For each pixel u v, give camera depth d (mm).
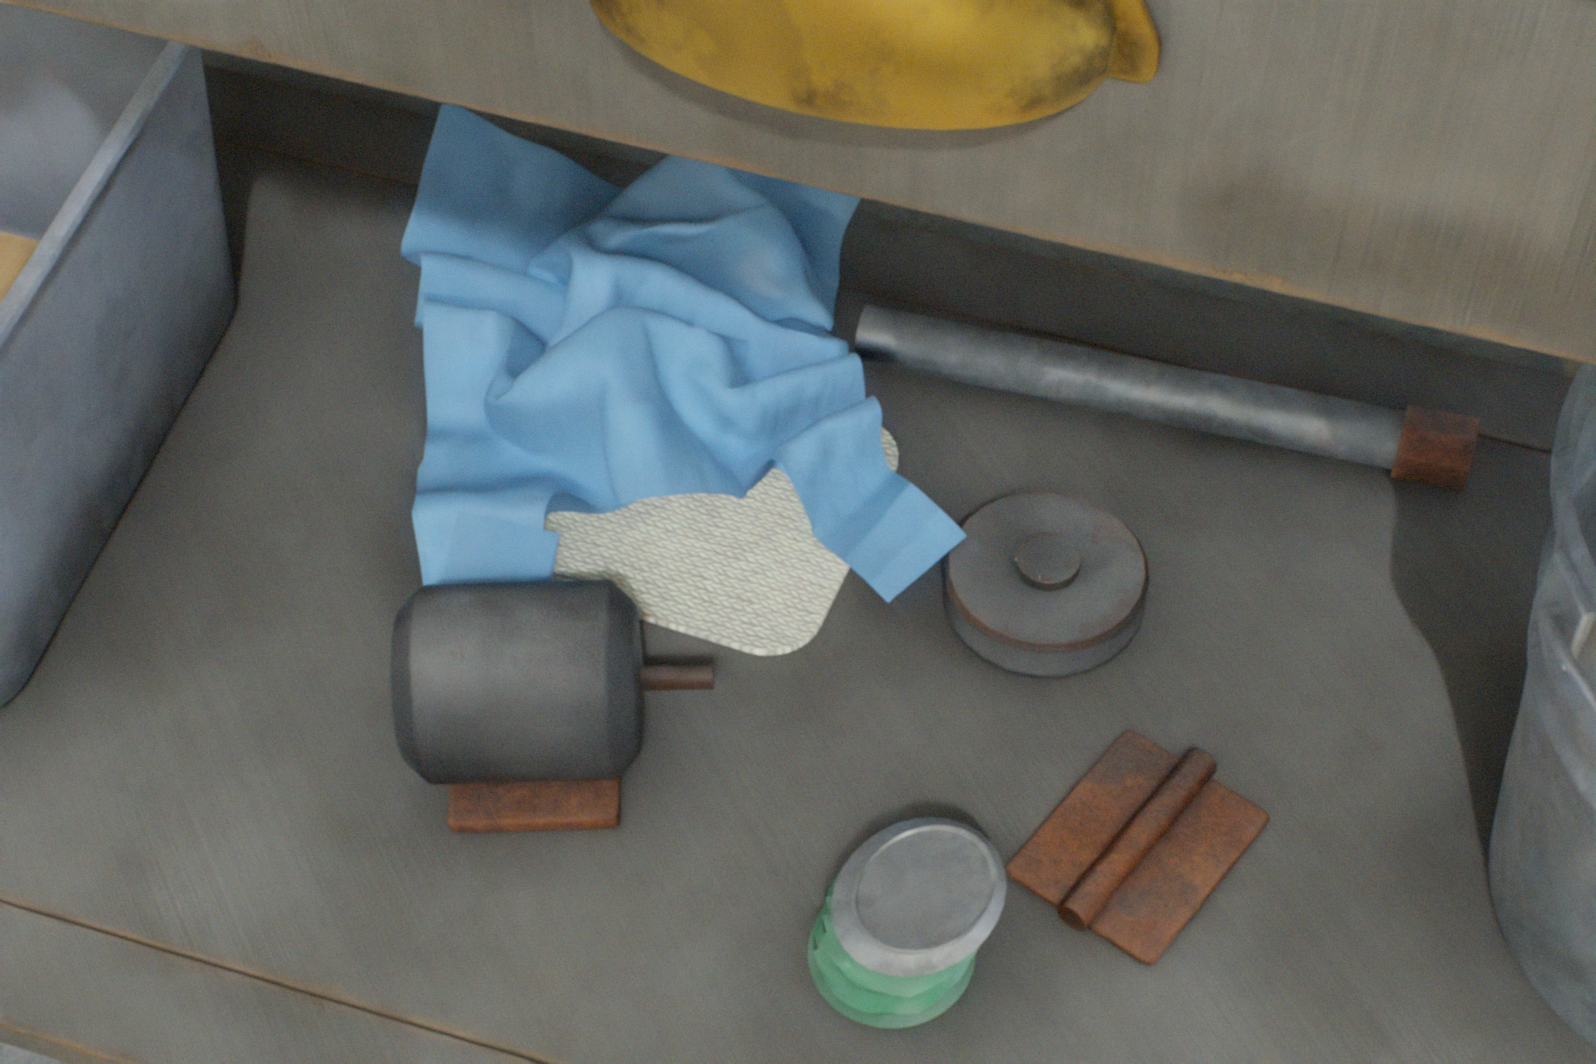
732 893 980
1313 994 955
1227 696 1036
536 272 1136
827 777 1012
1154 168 411
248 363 1142
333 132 1232
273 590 1066
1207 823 995
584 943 967
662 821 999
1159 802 989
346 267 1178
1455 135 386
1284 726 1027
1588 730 813
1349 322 1237
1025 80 380
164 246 1055
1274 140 398
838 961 931
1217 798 1002
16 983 956
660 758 1017
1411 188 397
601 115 441
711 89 428
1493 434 1120
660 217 1148
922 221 1273
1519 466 1109
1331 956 965
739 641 1047
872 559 1055
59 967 960
